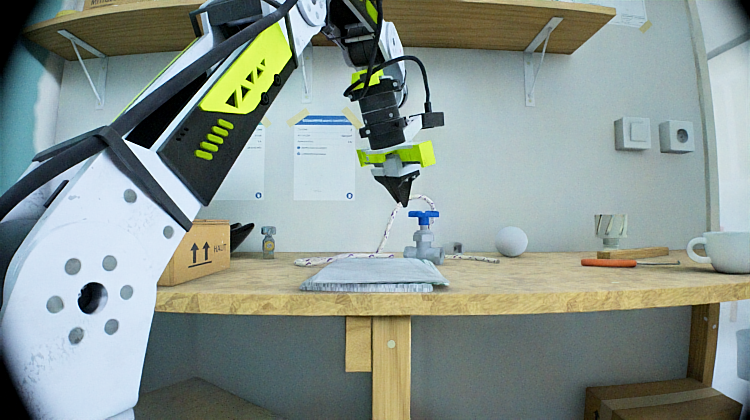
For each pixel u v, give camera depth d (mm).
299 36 264
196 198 171
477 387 860
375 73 490
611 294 356
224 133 184
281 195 858
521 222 872
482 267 559
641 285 378
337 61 870
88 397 110
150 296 140
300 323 852
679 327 878
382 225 863
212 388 326
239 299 346
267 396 845
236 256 721
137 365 132
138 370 132
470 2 681
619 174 883
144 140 202
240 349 847
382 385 363
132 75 855
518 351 864
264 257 671
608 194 880
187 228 164
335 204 861
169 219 156
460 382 859
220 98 180
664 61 895
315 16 277
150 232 146
